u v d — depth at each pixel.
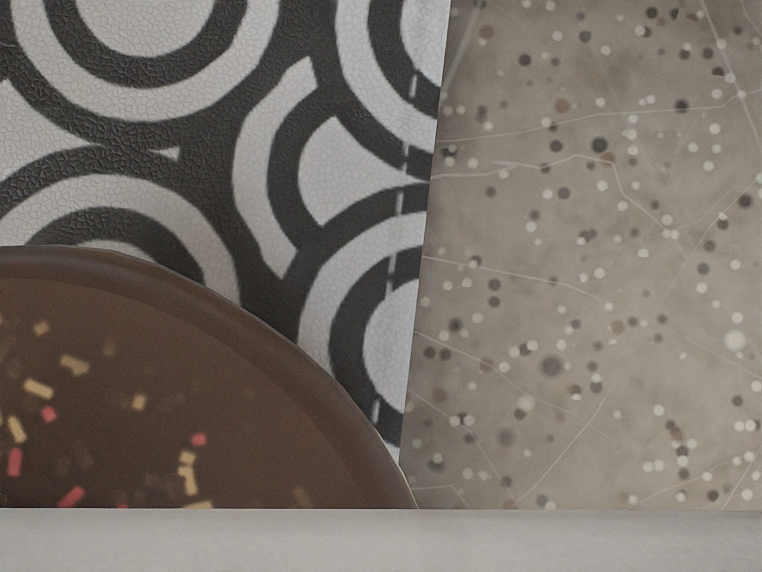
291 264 0.253
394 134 0.255
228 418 0.175
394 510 0.060
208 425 0.175
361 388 0.251
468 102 0.260
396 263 0.253
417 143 0.255
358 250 0.253
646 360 0.256
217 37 0.257
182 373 0.176
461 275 0.258
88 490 0.175
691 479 0.255
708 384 0.256
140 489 0.175
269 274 0.253
